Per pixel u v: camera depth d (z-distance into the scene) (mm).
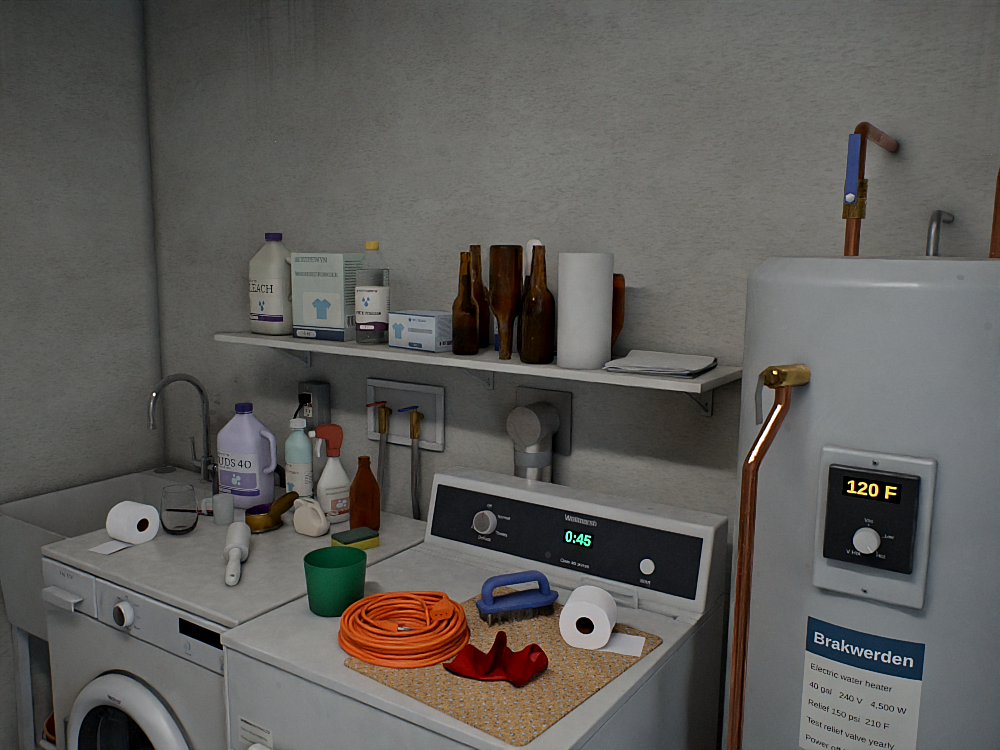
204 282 2666
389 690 1323
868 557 1105
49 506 2540
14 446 2467
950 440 1067
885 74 1529
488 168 2025
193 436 2711
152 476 2743
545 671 1381
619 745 1327
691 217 1762
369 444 2353
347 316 2118
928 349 1060
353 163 2261
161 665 1720
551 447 1978
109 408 2705
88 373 2635
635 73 1792
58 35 2462
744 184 1693
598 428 1945
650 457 1880
